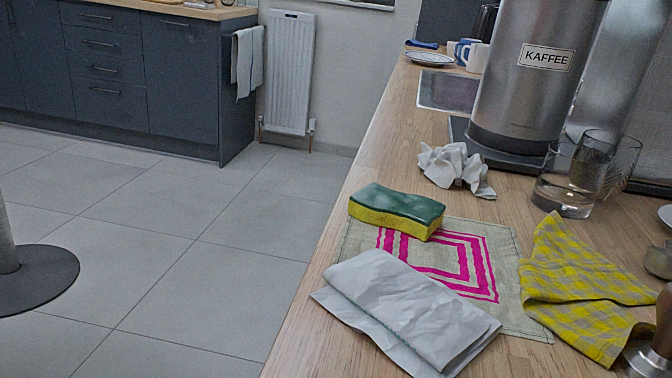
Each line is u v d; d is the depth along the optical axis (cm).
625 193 75.8
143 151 291.2
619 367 39.4
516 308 44.8
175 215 226.0
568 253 55.4
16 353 142.5
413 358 37.1
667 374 37.2
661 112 69.4
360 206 55.9
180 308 168.0
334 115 313.6
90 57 265.6
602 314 44.3
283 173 285.9
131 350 148.3
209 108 265.4
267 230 223.3
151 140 289.5
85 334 152.2
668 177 73.3
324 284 44.8
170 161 282.3
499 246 55.1
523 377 37.0
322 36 292.5
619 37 78.7
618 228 63.7
